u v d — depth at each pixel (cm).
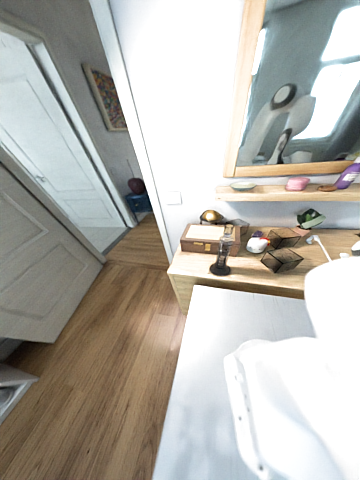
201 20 35.0
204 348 35.9
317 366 16.1
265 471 22.0
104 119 158.5
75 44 123.2
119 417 76.7
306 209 66.6
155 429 72.4
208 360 33.9
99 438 71.8
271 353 21.0
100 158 161.2
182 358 34.7
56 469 65.9
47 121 137.8
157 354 97.6
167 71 42.4
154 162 64.0
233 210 75.0
